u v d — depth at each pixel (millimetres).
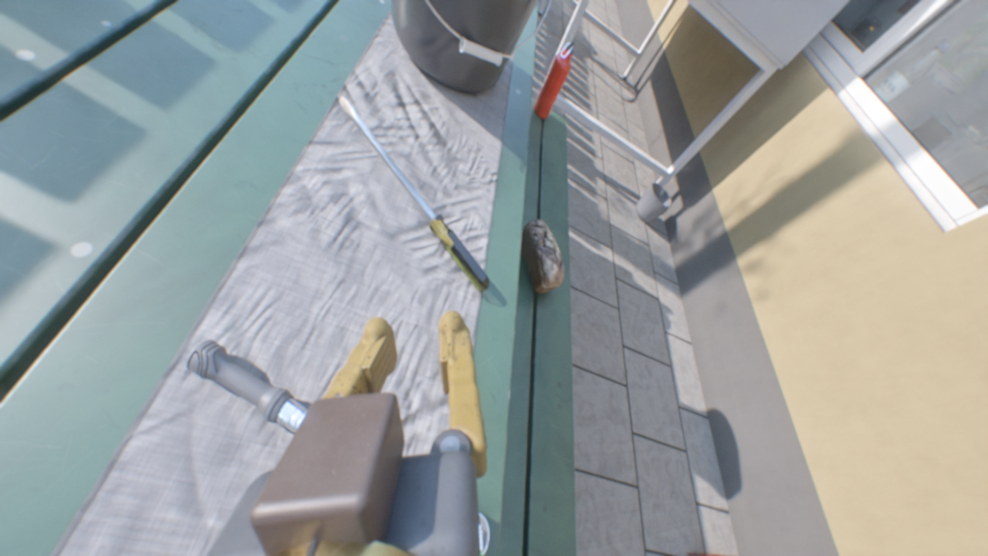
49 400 222
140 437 232
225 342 277
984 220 934
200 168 330
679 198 2143
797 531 1158
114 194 288
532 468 648
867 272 1150
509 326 416
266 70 417
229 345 278
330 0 534
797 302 1337
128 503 217
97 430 225
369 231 383
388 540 86
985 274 909
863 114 1323
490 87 597
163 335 262
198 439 245
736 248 1661
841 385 1143
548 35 2707
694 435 1492
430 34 485
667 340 1698
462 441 127
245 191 340
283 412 258
